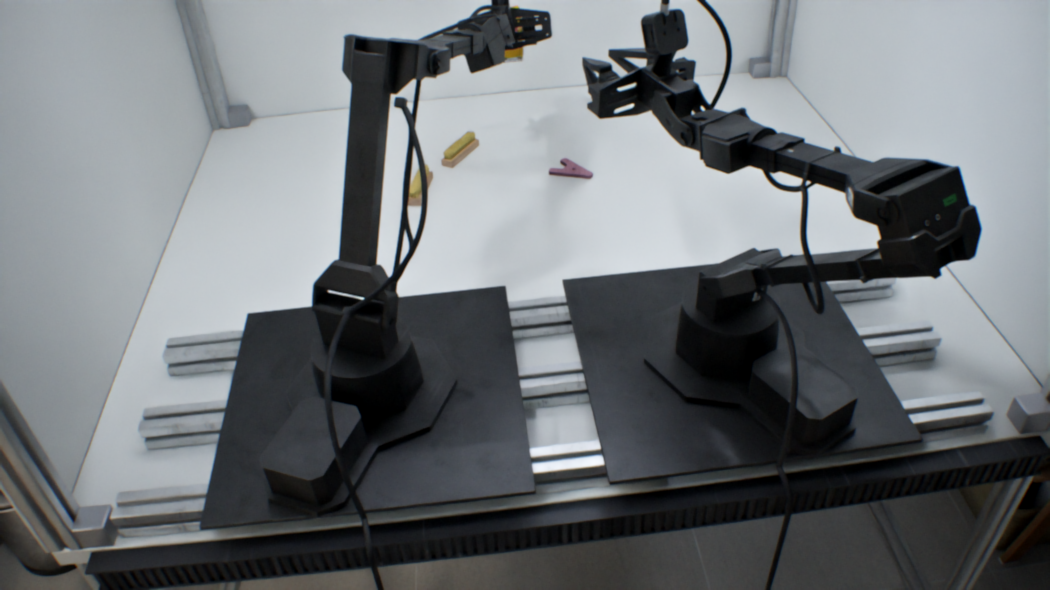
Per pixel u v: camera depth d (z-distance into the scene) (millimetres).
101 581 934
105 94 1231
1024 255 1079
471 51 1101
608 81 1007
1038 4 982
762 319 1010
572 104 1777
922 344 1097
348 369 977
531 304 1193
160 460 1047
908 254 700
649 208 1446
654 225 1405
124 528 945
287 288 1318
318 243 1413
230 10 1655
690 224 1402
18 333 928
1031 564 1650
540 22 1310
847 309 1212
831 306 1148
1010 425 1019
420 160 887
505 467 956
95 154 1180
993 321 1168
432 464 964
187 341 1166
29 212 978
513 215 1449
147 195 1369
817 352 1077
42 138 1025
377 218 952
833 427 945
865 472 981
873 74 1444
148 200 1372
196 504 939
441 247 1385
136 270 1294
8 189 934
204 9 1647
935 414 989
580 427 1060
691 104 979
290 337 1153
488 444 984
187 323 1262
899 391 1078
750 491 971
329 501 916
